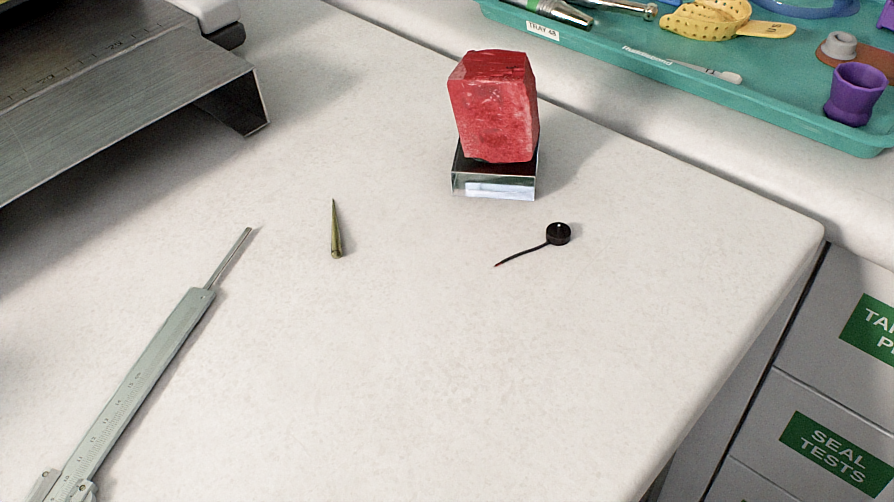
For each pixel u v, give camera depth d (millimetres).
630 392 321
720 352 335
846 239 410
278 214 415
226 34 516
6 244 405
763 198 409
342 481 296
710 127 458
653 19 546
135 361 337
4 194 363
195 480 299
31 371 341
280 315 361
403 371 334
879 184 414
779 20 545
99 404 327
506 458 301
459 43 552
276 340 350
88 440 308
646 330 346
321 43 552
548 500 287
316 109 489
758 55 510
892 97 470
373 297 367
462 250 388
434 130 467
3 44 478
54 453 309
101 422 314
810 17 548
